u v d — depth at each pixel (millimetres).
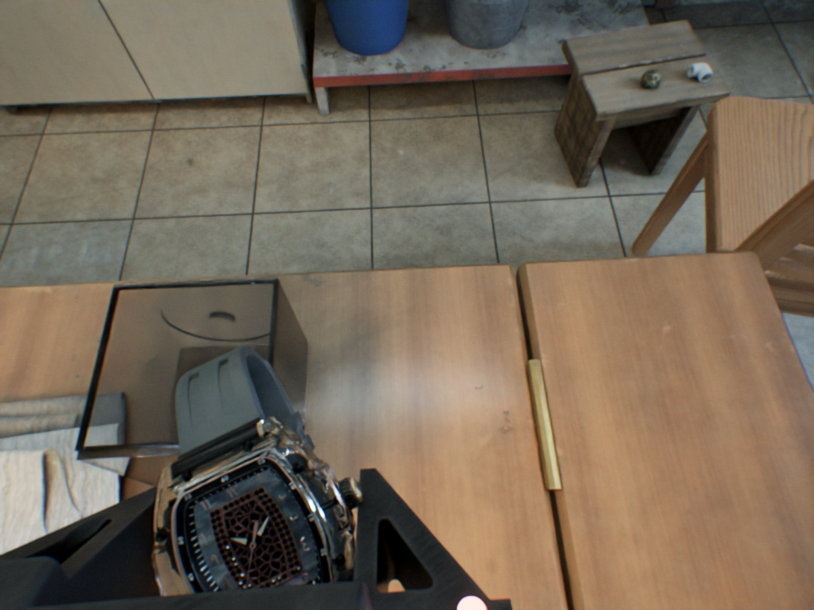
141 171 1580
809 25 1781
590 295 327
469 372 306
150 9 1385
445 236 1451
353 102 1686
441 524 271
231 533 127
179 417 140
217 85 1597
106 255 1451
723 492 274
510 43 1581
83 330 325
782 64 1706
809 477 277
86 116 1684
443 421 294
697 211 1466
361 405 299
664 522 269
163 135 1642
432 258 1421
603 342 313
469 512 273
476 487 278
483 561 263
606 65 1300
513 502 274
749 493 274
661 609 252
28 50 1479
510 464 283
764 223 778
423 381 305
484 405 297
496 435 290
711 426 289
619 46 1328
